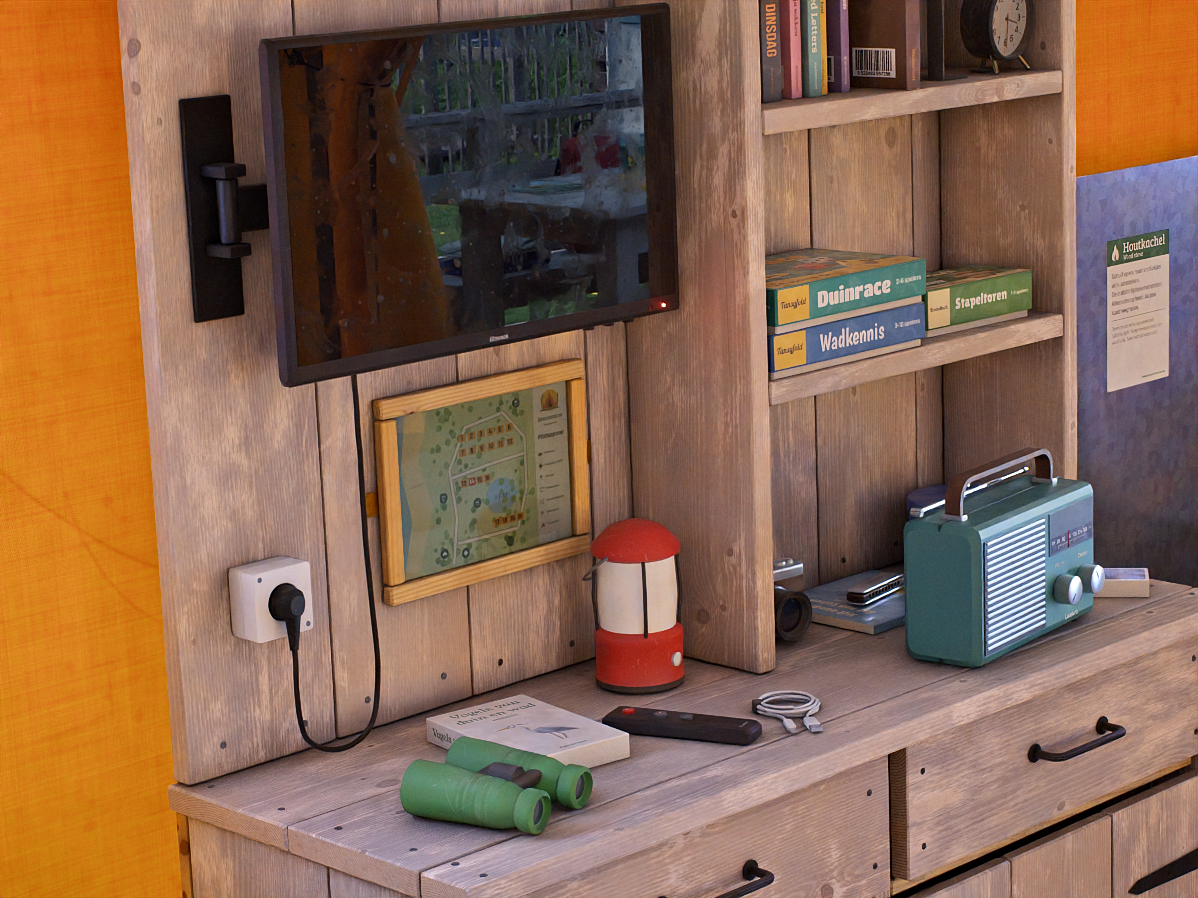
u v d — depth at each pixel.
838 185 3.409
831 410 3.452
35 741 2.802
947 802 3.033
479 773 2.674
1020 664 3.123
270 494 2.841
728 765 2.817
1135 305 3.860
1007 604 3.122
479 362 3.025
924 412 3.584
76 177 2.757
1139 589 3.374
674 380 3.132
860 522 3.519
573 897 2.634
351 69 2.697
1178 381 3.959
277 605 2.796
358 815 2.712
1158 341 3.911
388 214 2.752
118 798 2.883
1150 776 3.358
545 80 2.880
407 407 2.936
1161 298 3.903
